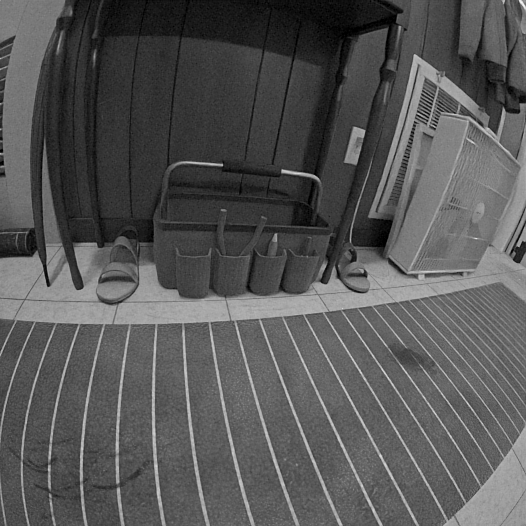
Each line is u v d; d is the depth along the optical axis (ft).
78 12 0.896
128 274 1.523
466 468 0.714
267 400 1.074
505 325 1.898
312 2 1.129
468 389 1.199
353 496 0.688
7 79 0.915
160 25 1.232
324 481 0.752
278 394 1.113
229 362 1.231
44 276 1.437
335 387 1.189
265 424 0.964
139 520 0.479
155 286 1.657
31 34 0.789
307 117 1.952
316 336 1.506
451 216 2.113
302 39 1.554
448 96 2.073
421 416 1.044
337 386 1.196
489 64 1.584
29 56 0.918
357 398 1.139
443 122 1.800
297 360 1.319
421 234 2.183
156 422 0.865
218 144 1.887
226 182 2.087
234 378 1.152
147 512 0.521
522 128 3.527
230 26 1.379
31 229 1.559
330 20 1.354
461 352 1.511
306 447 0.888
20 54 0.850
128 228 1.933
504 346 1.599
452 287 2.470
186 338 1.309
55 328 1.100
